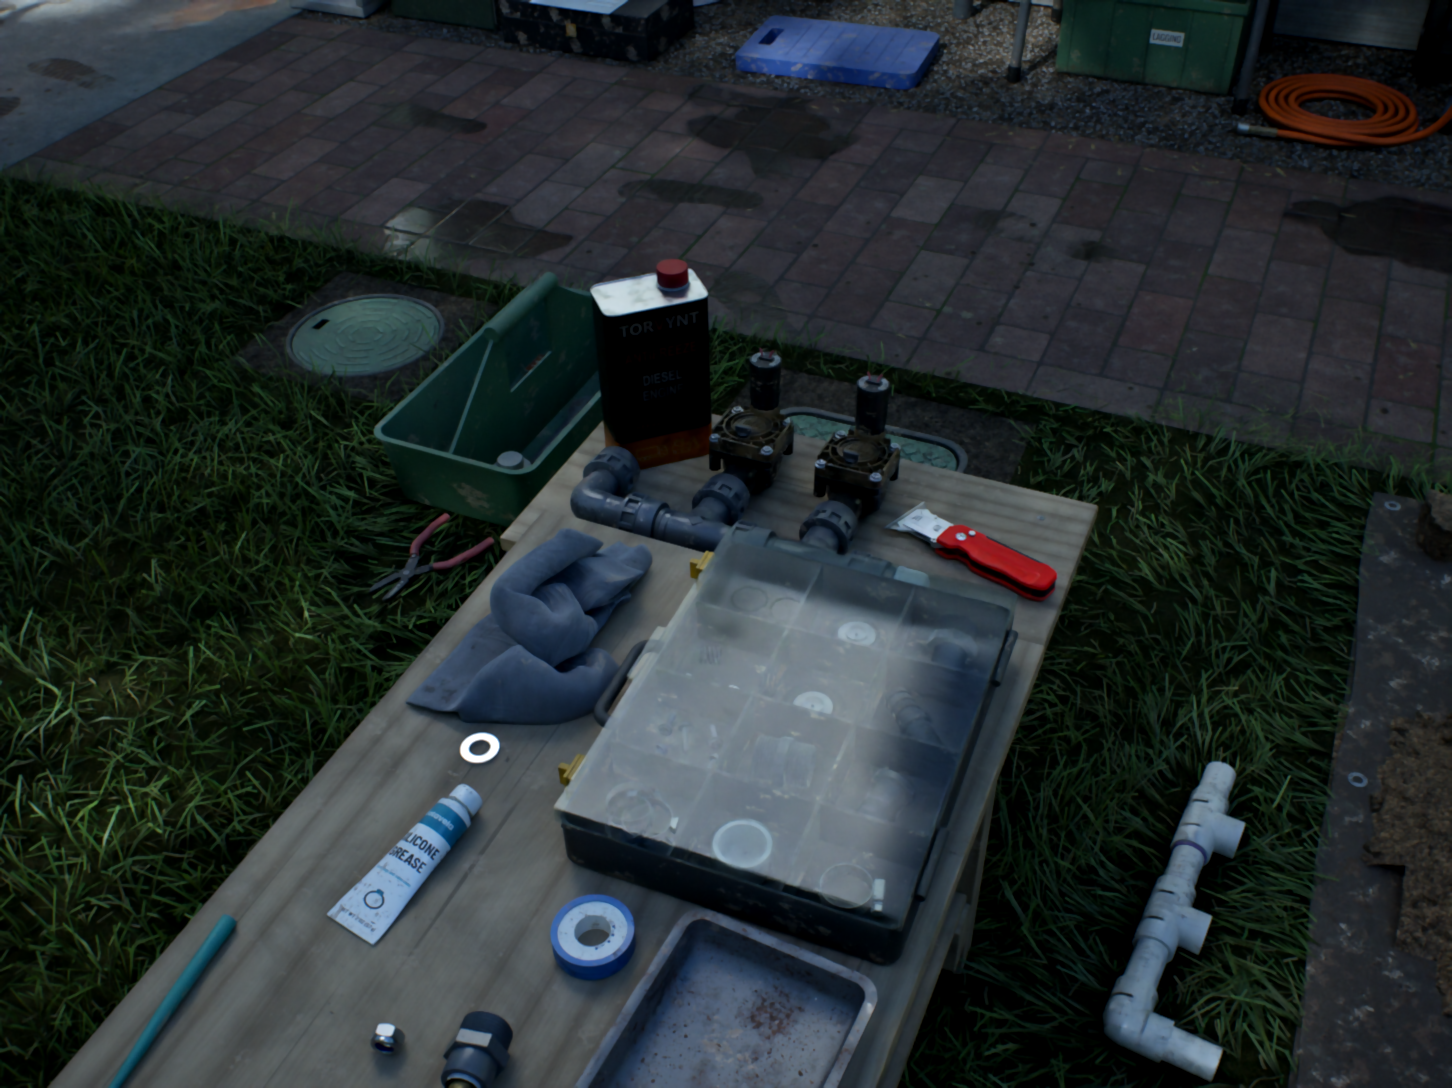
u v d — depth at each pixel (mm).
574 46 3357
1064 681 1718
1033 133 2955
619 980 923
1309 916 1447
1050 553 1353
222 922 951
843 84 3187
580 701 1096
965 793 1038
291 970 934
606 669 1124
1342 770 1594
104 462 2117
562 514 1304
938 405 2185
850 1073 868
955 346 2317
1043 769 1611
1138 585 1850
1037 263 2525
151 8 3686
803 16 3537
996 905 1469
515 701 1088
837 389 2225
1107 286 2455
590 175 2846
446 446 2112
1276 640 1765
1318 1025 1350
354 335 2391
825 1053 876
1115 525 1947
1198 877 1466
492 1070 847
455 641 1176
